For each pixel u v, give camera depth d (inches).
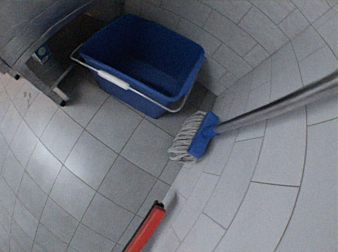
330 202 1.98
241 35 13.66
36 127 16.77
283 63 10.02
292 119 6.73
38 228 11.75
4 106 14.03
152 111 19.50
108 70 13.10
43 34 7.52
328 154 3.17
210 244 6.62
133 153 21.13
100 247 15.13
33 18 4.97
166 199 19.22
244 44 14.59
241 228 5.72
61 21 8.54
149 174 21.01
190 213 11.52
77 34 18.09
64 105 19.26
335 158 2.67
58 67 15.97
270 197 5.46
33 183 14.26
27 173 14.20
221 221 7.55
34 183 14.35
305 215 2.85
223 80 23.19
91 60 11.94
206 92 27.60
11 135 14.09
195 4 12.80
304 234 2.26
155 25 15.69
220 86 25.02
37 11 4.78
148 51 21.23
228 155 12.37
